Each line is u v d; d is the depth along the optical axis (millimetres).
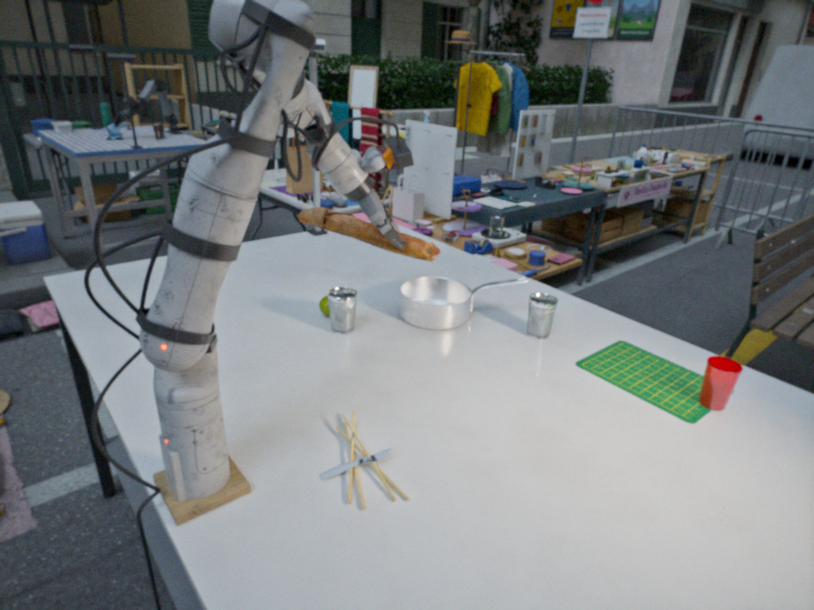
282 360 1284
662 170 4722
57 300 1519
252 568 768
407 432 1062
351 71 6857
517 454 1018
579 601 745
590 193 3737
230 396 1142
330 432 1050
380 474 936
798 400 1233
